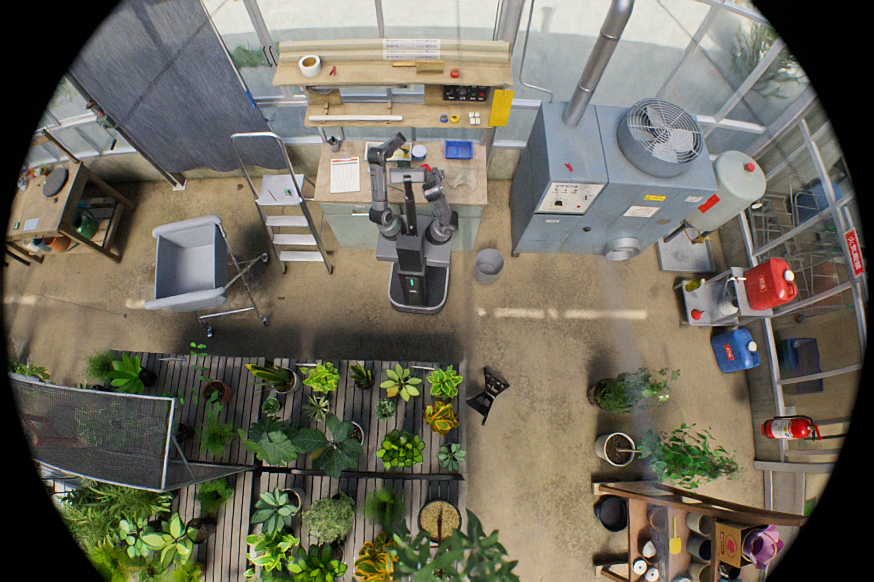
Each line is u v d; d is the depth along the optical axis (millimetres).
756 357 2724
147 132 2610
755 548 1598
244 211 3476
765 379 2828
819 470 2124
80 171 2763
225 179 3581
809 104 2229
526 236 2885
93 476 1390
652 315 3215
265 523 1810
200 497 1952
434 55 1880
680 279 3316
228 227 3427
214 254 2476
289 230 3420
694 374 3065
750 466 2833
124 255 3341
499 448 2893
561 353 3113
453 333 3154
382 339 3134
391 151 2058
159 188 3556
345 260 3338
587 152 2248
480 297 3249
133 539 1839
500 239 3411
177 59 2061
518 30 2005
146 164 3317
